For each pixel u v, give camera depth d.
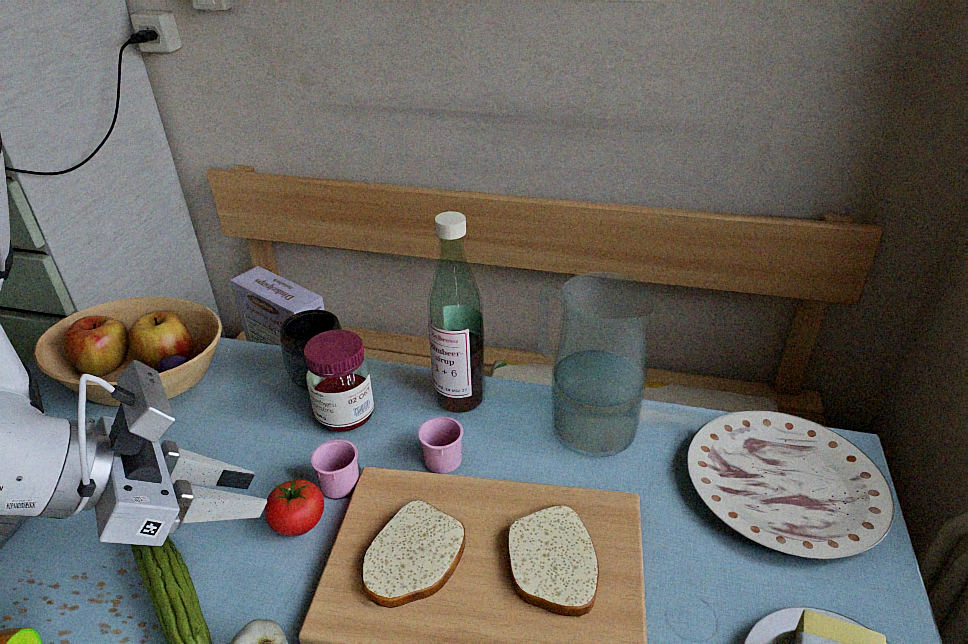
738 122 1.079
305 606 0.641
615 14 1.038
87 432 0.563
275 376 0.918
